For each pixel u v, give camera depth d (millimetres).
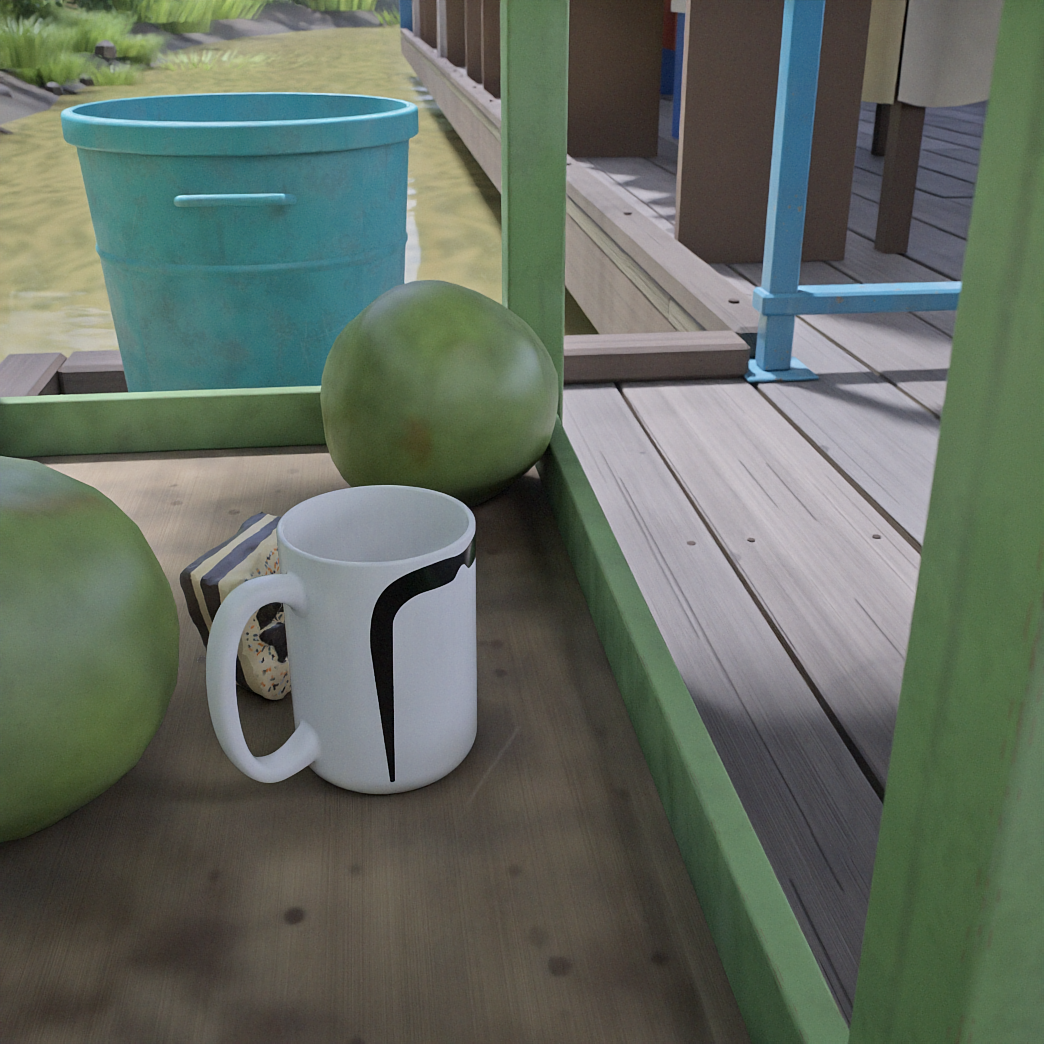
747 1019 416
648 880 490
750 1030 413
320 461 924
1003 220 196
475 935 461
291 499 855
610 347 1628
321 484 881
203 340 1037
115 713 478
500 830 519
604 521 709
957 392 215
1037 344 188
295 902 478
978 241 205
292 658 528
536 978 441
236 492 867
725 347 1644
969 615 214
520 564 759
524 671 640
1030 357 190
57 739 458
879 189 3257
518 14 834
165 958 450
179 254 1005
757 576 1110
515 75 850
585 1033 418
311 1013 426
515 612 701
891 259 2410
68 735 462
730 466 1365
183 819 526
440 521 558
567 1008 429
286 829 519
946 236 2633
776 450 1412
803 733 875
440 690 522
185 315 1030
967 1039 228
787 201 1582
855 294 1641
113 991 435
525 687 625
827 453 1405
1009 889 214
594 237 2774
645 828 521
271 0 32479
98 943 457
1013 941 219
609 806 534
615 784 549
